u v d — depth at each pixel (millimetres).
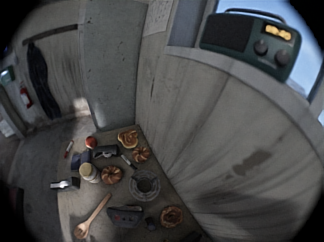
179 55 200
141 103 550
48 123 999
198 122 212
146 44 345
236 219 113
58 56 583
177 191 381
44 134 843
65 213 134
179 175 335
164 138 380
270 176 71
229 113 140
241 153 126
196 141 228
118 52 372
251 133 108
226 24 95
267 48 54
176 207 304
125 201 302
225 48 127
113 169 380
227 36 108
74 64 855
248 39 78
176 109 274
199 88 186
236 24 79
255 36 64
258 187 88
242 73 97
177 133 295
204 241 145
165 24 201
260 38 58
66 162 316
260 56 75
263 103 83
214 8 128
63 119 1236
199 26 207
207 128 191
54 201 344
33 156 480
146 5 229
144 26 316
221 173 169
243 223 91
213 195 191
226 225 136
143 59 405
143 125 603
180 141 289
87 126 1374
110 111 599
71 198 204
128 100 627
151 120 463
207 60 143
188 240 174
